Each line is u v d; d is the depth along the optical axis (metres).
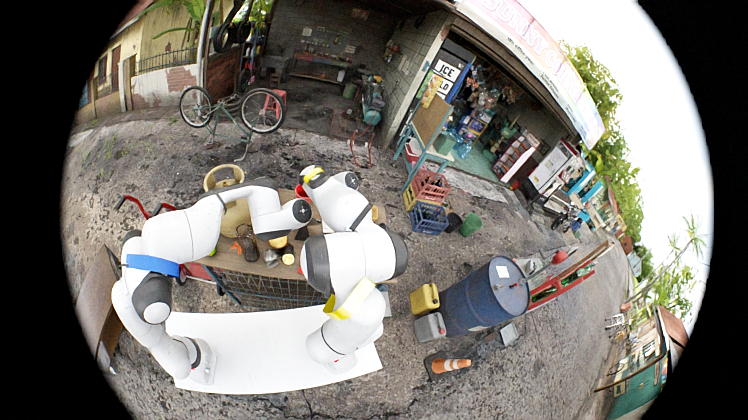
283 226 0.517
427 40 2.355
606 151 7.941
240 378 0.496
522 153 4.619
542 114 4.754
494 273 1.473
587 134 3.013
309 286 1.246
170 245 0.220
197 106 1.636
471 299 1.501
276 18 3.189
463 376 1.586
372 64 4.951
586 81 4.051
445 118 2.135
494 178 5.060
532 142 4.289
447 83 2.797
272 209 0.505
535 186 4.456
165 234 0.212
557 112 3.240
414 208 2.692
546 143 4.701
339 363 0.668
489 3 1.331
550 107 3.142
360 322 0.337
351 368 0.724
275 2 2.714
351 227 0.391
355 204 0.405
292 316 0.786
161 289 0.185
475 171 4.752
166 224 0.219
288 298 1.137
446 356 1.681
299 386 0.591
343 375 0.696
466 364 1.276
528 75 2.612
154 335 0.183
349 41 4.280
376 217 1.207
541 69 2.004
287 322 0.758
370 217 0.432
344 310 0.335
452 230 2.805
